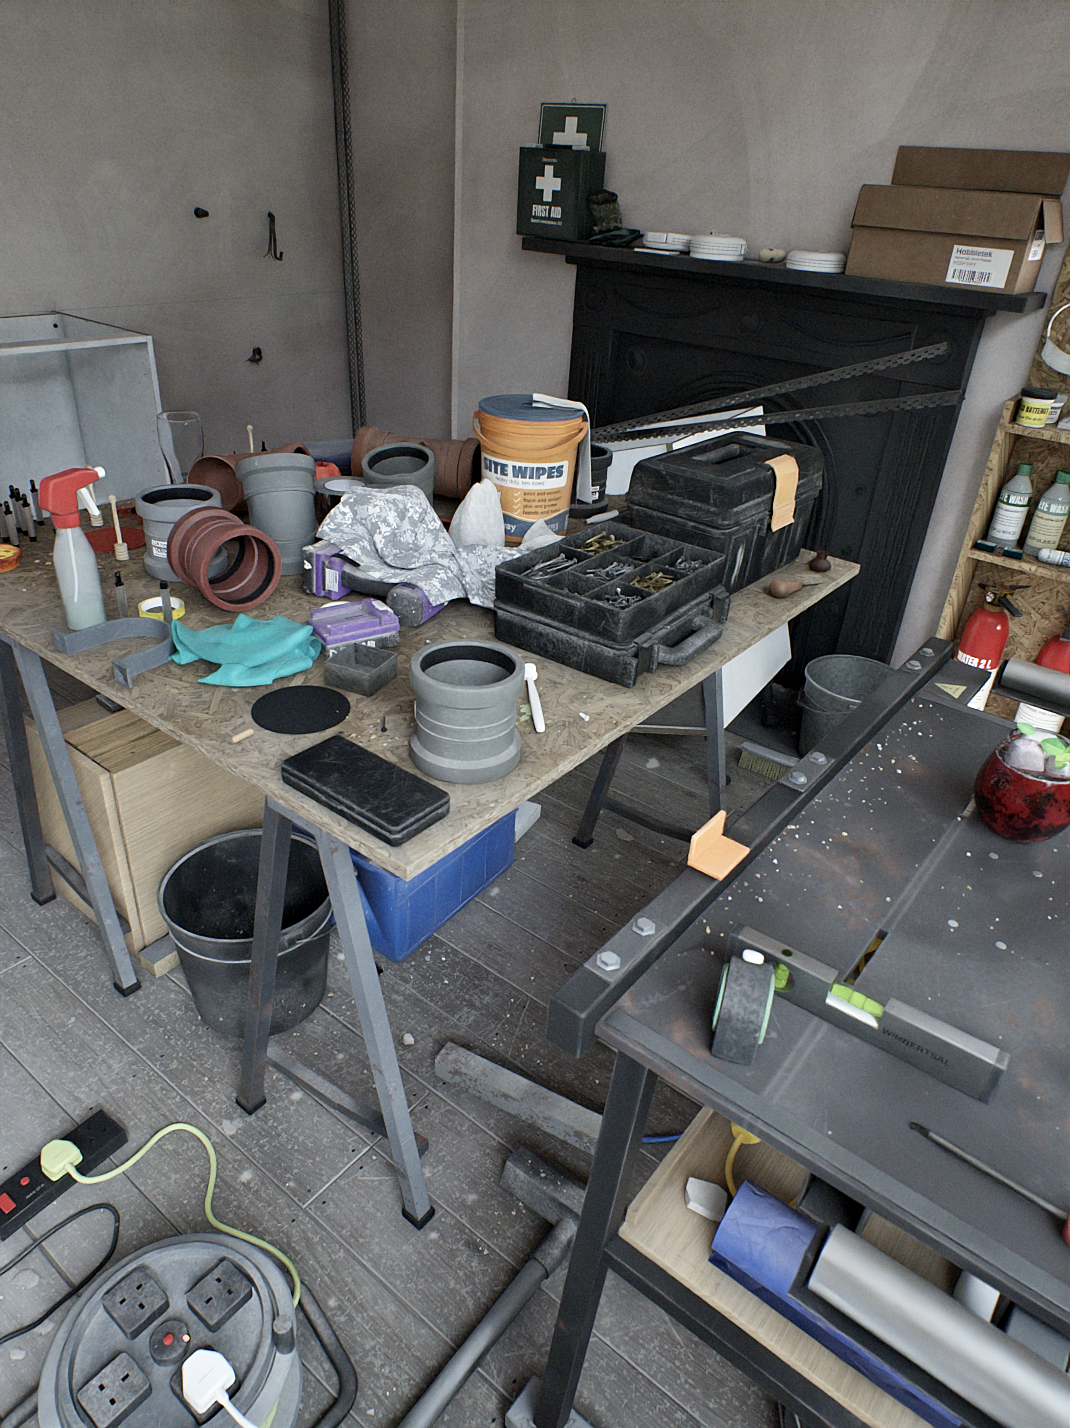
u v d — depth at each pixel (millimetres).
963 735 1232
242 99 3439
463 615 1501
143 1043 1682
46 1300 1303
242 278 3688
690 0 2469
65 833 1849
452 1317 1315
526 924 2004
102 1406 1044
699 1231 988
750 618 1557
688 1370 1275
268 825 1209
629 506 1598
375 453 1730
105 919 1711
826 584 1710
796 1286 597
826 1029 789
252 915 1867
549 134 2840
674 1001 806
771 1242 904
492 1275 1368
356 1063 1673
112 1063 1642
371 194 3831
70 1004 1748
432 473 1697
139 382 3003
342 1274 1356
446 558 1503
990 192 2066
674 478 1526
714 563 1456
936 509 2553
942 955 874
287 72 3537
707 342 2716
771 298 2559
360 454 1928
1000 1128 715
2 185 2939
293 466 1560
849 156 2373
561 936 1979
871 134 2325
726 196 2594
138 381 3003
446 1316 1315
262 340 3855
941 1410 822
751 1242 910
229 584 1524
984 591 2541
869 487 2621
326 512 1768
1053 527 2309
